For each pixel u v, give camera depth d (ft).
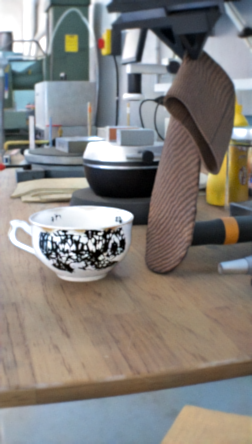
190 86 1.494
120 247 1.556
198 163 1.566
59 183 3.089
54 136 6.223
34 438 0.827
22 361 1.092
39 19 21.342
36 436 0.833
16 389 0.989
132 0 1.410
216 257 1.841
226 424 0.860
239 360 1.110
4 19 21.410
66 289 1.526
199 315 1.344
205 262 1.785
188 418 0.882
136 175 2.323
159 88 7.166
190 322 1.301
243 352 1.137
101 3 10.429
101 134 7.276
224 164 2.684
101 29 10.538
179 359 1.111
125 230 1.563
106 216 1.756
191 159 1.572
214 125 1.545
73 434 0.843
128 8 1.418
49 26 10.500
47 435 0.837
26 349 1.148
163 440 0.822
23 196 2.901
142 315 1.345
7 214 2.510
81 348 1.160
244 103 4.801
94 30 11.177
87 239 1.491
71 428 0.860
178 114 1.501
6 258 1.814
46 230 1.506
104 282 1.588
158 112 7.456
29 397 0.999
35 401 1.004
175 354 1.134
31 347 1.158
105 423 0.877
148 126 7.936
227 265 1.411
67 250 1.498
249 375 1.125
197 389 0.988
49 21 10.483
